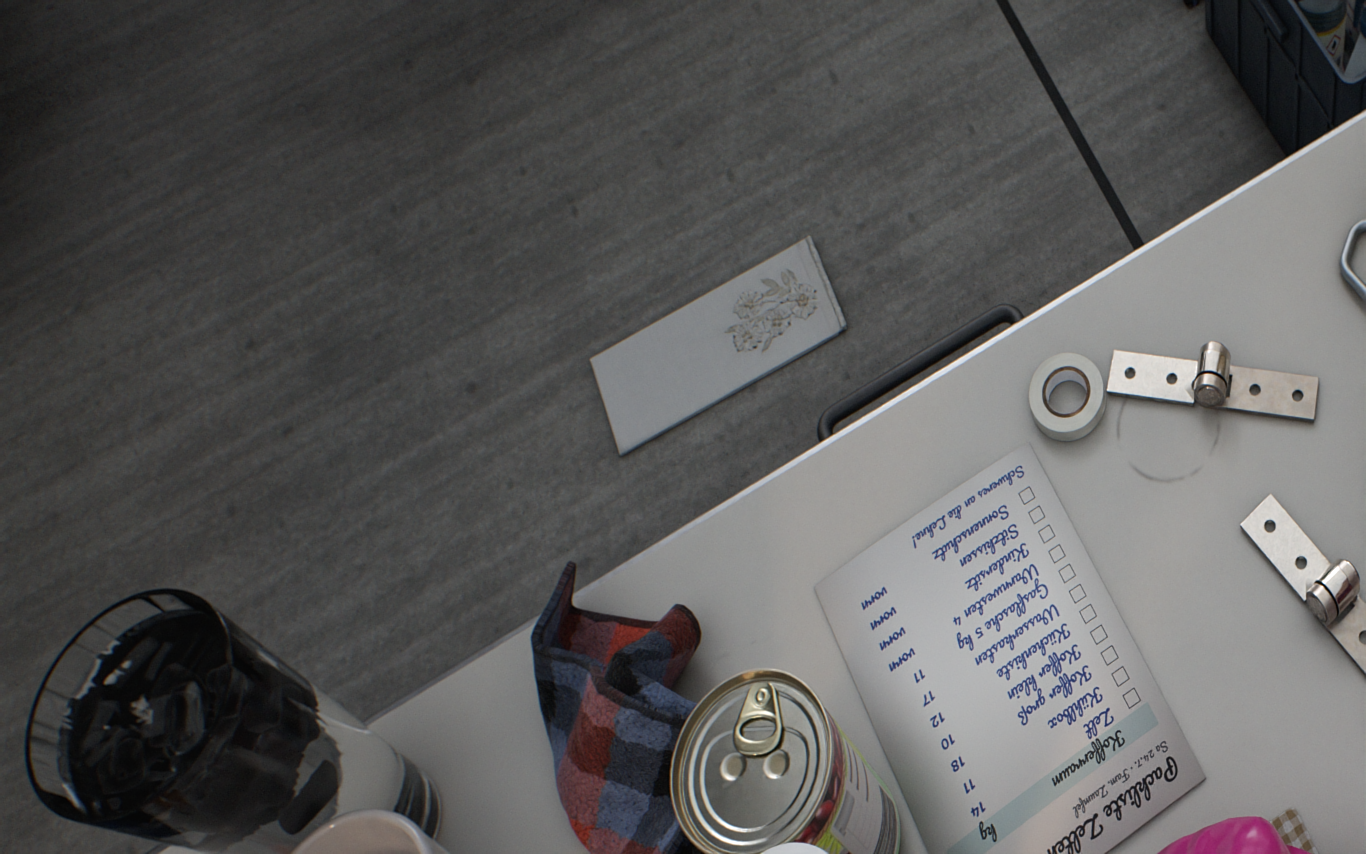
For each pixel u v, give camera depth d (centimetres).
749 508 64.2
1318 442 64.2
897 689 60.1
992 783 58.1
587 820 56.9
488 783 59.5
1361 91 138.5
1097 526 63.0
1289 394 64.9
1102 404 64.9
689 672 61.1
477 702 61.0
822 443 65.5
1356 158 70.6
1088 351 66.8
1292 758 58.3
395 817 50.4
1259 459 64.0
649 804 57.5
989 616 61.1
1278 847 48.4
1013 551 62.4
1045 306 68.1
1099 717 59.1
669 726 56.3
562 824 58.6
